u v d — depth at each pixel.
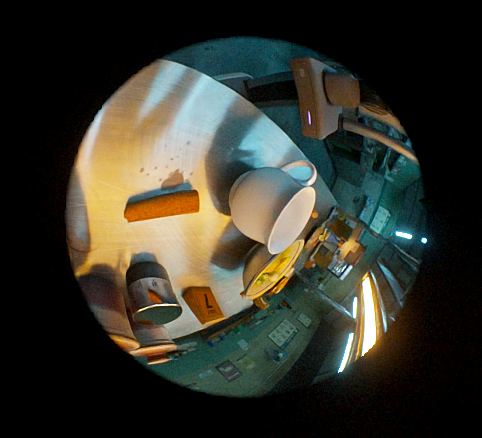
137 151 0.079
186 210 0.122
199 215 0.161
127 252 0.111
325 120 0.287
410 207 1.671
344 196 3.433
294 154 0.220
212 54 0.411
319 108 0.249
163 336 0.132
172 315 0.117
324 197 0.491
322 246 1.292
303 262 1.065
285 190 0.123
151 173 0.099
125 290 0.122
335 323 3.030
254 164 0.175
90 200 0.060
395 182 1.931
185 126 0.096
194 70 0.061
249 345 2.101
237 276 0.323
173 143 0.098
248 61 0.581
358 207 3.094
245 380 1.148
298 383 1.022
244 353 1.858
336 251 1.342
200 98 0.086
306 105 0.268
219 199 0.169
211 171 0.141
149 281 0.112
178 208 0.115
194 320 0.322
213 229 0.188
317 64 0.139
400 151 0.188
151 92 0.054
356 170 2.064
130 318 0.117
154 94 0.058
